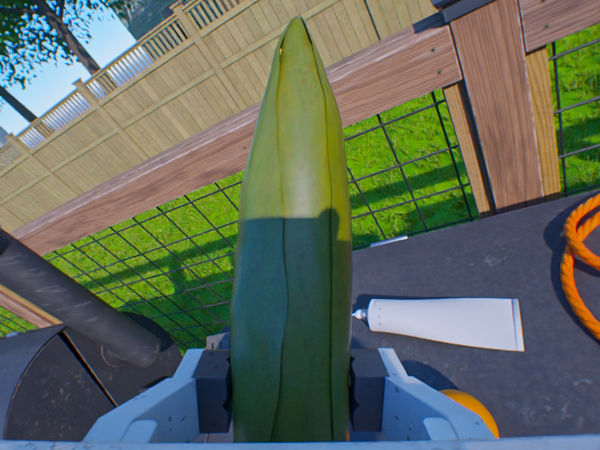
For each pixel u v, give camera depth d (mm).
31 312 1412
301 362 86
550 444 60
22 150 6908
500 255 442
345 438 91
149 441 70
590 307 350
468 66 534
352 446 61
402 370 97
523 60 516
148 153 6576
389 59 546
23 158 7095
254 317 89
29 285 585
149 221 5019
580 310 343
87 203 884
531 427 309
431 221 2306
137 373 804
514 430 314
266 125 97
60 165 7091
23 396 602
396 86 573
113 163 6871
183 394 89
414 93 577
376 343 445
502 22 486
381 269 524
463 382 363
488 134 605
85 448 59
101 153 6735
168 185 801
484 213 746
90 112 6090
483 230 480
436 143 2871
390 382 92
